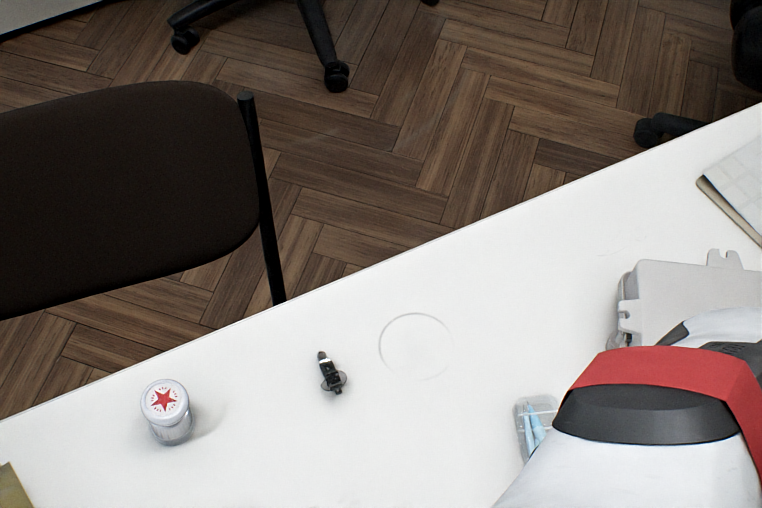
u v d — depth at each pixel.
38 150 0.910
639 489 0.266
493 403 0.832
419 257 0.916
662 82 2.082
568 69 2.092
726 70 2.115
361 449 0.804
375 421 0.819
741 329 0.425
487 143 1.961
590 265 0.918
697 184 0.976
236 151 0.987
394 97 2.022
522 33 2.151
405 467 0.796
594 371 0.332
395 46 2.110
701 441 0.283
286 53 2.086
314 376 0.841
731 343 0.389
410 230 1.831
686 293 0.826
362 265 1.782
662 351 0.333
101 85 2.015
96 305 1.711
